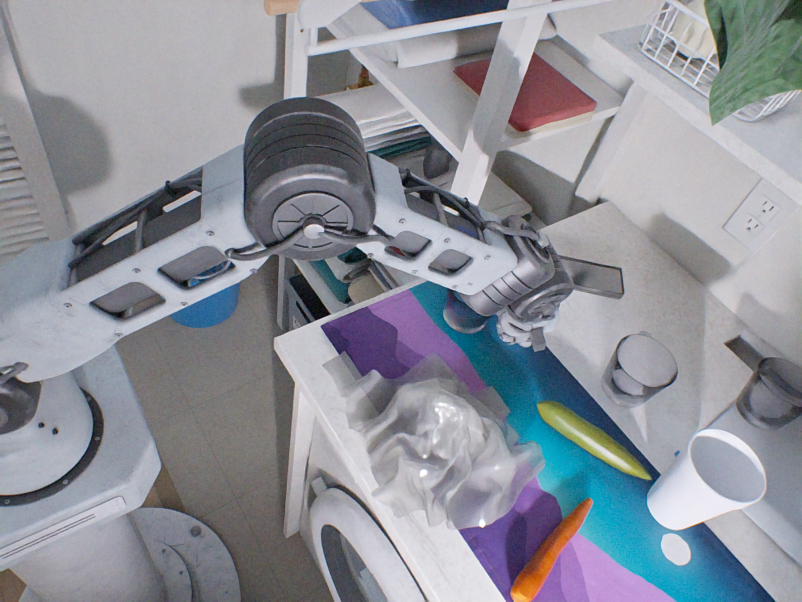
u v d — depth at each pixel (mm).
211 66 1602
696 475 698
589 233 1145
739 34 323
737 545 801
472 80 1010
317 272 1640
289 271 1781
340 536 1274
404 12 955
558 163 1296
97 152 1595
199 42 1536
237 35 1580
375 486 766
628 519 796
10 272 535
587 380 928
